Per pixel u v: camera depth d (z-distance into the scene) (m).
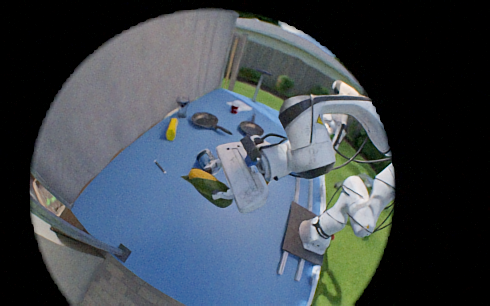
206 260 0.543
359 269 1.342
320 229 0.519
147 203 0.627
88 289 0.858
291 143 0.273
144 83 0.628
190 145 0.865
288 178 0.864
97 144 0.566
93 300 0.813
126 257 0.476
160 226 0.584
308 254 0.584
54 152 0.349
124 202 0.606
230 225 0.640
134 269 0.469
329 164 0.223
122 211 0.582
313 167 0.241
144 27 0.330
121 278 1.033
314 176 0.257
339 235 1.648
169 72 0.743
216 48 0.936
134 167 0.716
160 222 0.593
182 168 0.762
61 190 0.445
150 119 0.877
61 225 0.176
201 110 1.121
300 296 0.489
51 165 0.350
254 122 1.159
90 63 0.277
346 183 0.419
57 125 0.307
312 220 0.599
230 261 0.555
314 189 0.864
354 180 0.385
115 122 0.616
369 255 1.508
